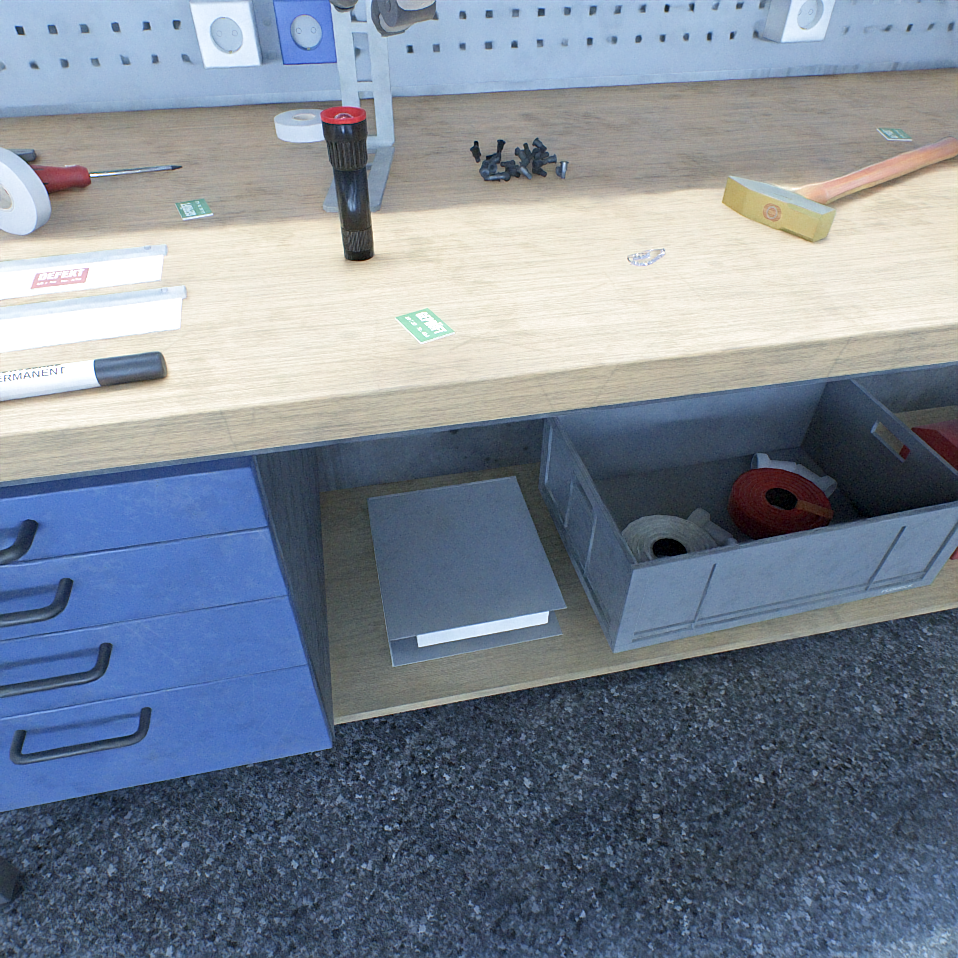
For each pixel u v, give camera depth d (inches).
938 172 32.10
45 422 18.20
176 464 21.98
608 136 35.79
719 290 23.65
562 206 28.98
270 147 34.33
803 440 58.55
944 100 40.95
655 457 55.62
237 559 25.54
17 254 25.48
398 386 19.46
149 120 37.50
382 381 19.63
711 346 21.05
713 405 53.28
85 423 18.19
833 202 29.41
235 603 27.28
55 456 18.58
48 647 26.60
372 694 42.44
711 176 31.62
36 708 28.92
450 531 48.36
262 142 34.88
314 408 19.26
